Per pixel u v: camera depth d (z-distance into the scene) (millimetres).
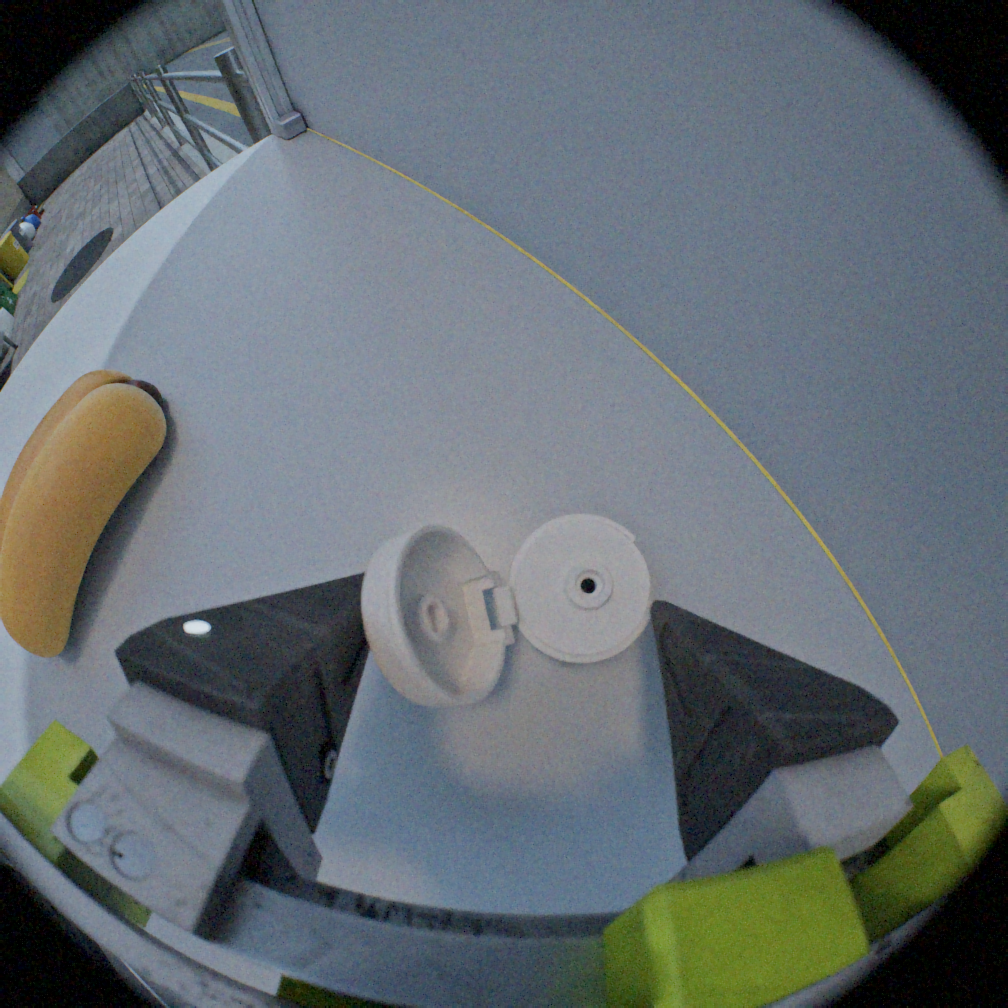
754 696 52
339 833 107
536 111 95
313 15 103
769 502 128
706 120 61
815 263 67
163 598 132
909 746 95
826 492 109
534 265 161
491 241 167
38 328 1552
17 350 1544
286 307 164
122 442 121
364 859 104
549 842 103
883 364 67
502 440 140
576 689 117
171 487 144
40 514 98
